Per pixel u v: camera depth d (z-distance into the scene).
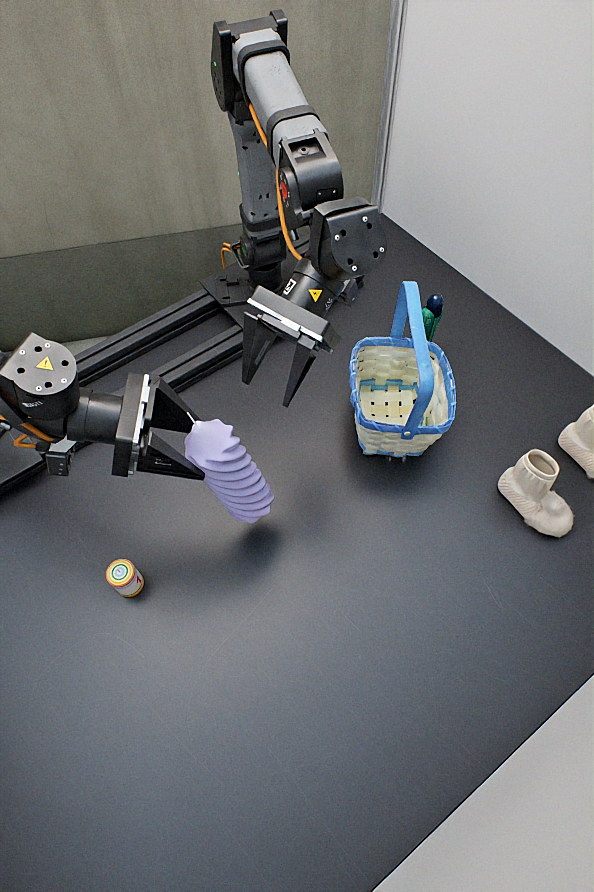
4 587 0.855
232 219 1.887
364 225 0.577
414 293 0.826
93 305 2.077
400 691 0.770
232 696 0.771
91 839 0.693
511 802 0.547
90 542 0.889
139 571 0.863
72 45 1.390
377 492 0.922
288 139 0.629
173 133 1.614
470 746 0.735
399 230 1.242
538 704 0.758
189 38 1.424
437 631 0.809
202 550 0.878
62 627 0.823
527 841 0.428
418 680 0.776
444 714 0.754
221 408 1.013
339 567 0.860
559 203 0.902
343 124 1.685
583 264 0.925
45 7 1.317
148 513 0.912
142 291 2.065
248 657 0.796
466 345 1.074
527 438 0.967
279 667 0.789
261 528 0.895
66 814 0.707
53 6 1.318
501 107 0.895
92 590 0.850
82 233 1.827
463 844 0.547
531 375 1.035
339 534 0.887
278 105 0.649
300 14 1.425
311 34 1.468
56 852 0.687
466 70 0.911
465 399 1.011
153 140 1.620
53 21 1.342
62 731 0.754
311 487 0.929
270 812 0.703
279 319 0.651
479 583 0.843
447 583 0.844
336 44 1.499
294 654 0.797
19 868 0.680
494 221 1.027
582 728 0.584
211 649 0.803
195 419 0.711
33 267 1.894
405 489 0.924
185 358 1.021
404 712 0.757
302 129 0.634
